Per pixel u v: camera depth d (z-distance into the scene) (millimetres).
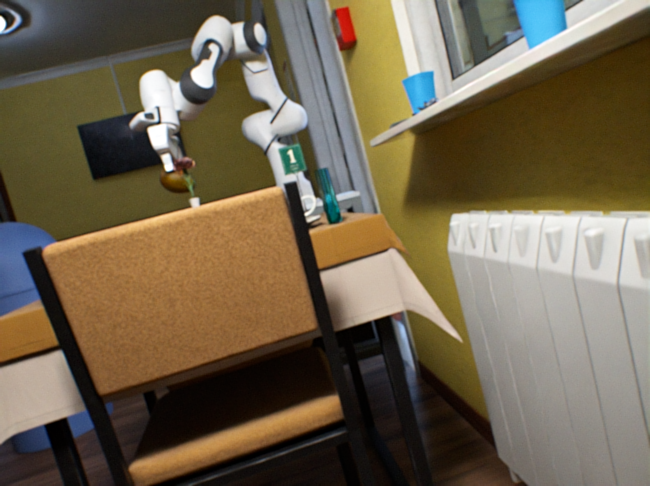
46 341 855
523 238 754
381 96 1567
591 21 481
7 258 2265
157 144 1332
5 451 2444
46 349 863
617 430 644
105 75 5241
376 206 1945
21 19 3902
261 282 790
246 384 1100
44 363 862
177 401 1111
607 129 688
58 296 741
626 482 657
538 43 682
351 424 869
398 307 963
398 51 1335
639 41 598
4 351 845
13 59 4635
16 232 2347
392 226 1843
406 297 953
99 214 5315
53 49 4646
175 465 845
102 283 738
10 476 2134
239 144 5523
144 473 838
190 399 1101
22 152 5145
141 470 839
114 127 5216
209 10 4730
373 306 955
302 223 785
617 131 671
